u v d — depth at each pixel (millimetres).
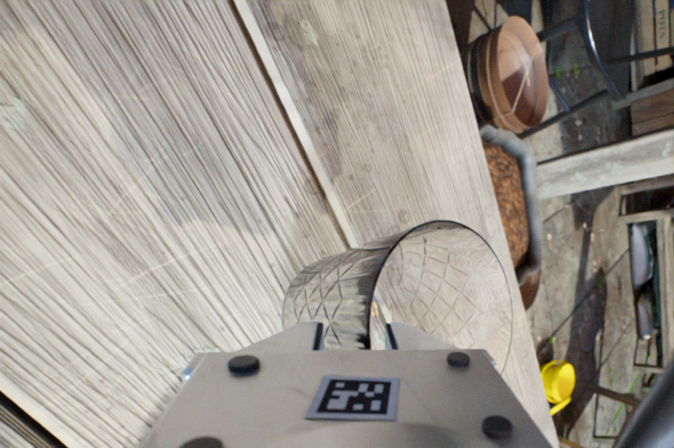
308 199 196
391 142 229
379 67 217
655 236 2847
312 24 187
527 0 1529
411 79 235
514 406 80
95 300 140
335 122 202
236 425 64
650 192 2870
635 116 2200
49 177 128
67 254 134
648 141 801
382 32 216
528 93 1047
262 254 182
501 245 325
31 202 126
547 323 1966
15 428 130
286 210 188
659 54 1055
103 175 138
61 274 133
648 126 2192
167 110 149
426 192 255
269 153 179
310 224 198
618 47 1200
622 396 2280
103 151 137
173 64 149
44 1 123
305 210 195
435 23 244
